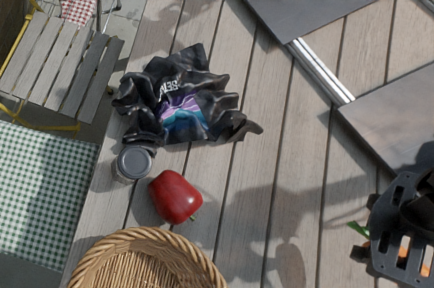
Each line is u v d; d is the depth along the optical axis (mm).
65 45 952
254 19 650
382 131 553
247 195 548
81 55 942
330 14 621
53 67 931
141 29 644
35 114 1380
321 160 566
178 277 495
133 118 532
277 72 616
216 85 570
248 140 576
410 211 345
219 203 544
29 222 765
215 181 554
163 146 573
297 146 573
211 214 538
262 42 635
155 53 628
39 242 750
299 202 545
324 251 522
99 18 1131
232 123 536
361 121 558
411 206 341
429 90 574
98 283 499
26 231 757
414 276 341
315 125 584
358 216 539
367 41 633
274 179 561
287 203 544
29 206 772
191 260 450
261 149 571
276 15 621
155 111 572
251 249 522
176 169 560
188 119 533
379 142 548
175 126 552
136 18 1524
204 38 638
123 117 589
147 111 525
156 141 545
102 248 430
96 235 528
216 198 546
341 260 519
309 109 593
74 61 937
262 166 562
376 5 656
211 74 594
